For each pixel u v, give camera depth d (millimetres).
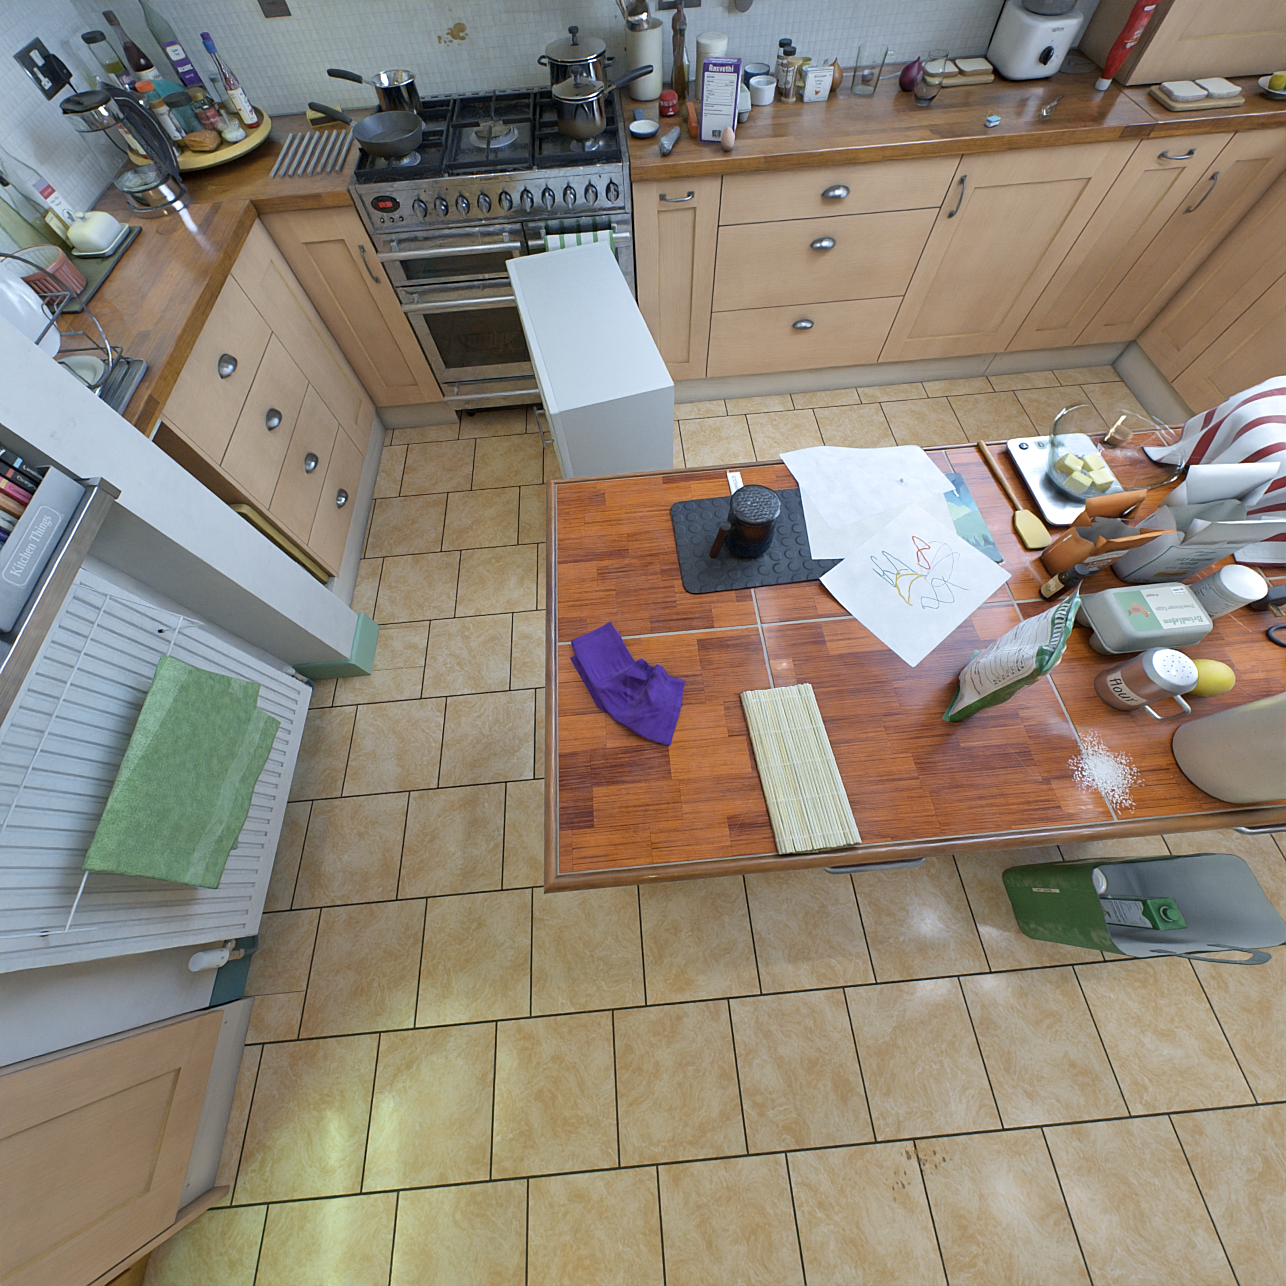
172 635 1165
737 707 774
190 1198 1162
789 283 1883
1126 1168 1183
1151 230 1825
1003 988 1343
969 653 800
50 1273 871
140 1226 1019
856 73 1716
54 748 916
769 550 896
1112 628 751
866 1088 1263
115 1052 1002
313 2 1554
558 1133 1245
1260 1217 1141
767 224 1703
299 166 1592
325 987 1395
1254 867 1447
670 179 1570
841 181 1612
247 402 1450
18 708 869
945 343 2164
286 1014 1371
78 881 934
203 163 1537
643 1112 1256
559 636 838
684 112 1669
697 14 1642
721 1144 1225
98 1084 968
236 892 1275
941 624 824
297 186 1534
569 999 1364
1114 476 924
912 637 815
